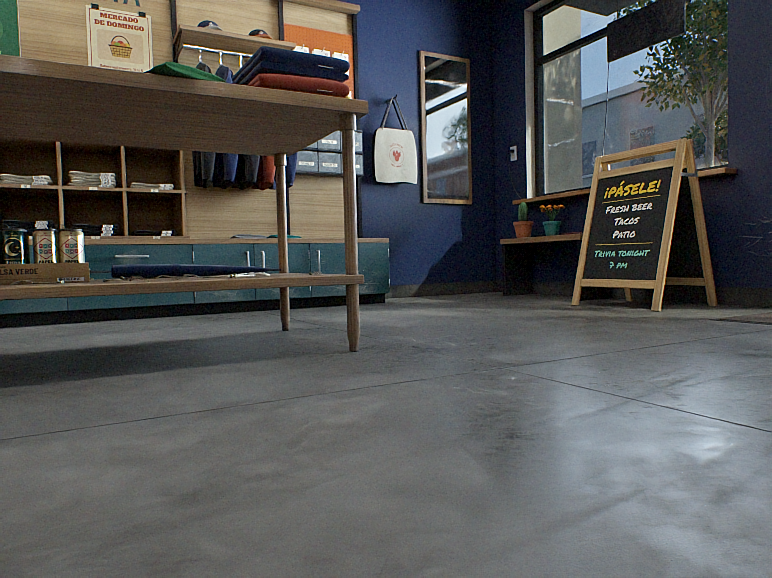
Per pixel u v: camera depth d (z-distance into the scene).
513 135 4.640
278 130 1.986
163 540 0.601
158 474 0.792
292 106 1.687
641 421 0.987
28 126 1.845
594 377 1.355
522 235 4.291
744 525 0.602
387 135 4.247
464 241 4.739
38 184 2.964
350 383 1.355
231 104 1.650
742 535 0.581
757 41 2.964
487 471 0.773
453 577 0.517
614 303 3.433
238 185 3.740
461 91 4.658
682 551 0.553
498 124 4.798
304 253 3.593
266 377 1.452
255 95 1.616
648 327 2.260
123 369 1.618
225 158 3.338
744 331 2.078
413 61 4.460
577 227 4.086
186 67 1.508
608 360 1.570
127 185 3.491
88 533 0.621
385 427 0.989
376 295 3.928
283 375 1.473
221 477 0.775
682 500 0.667
